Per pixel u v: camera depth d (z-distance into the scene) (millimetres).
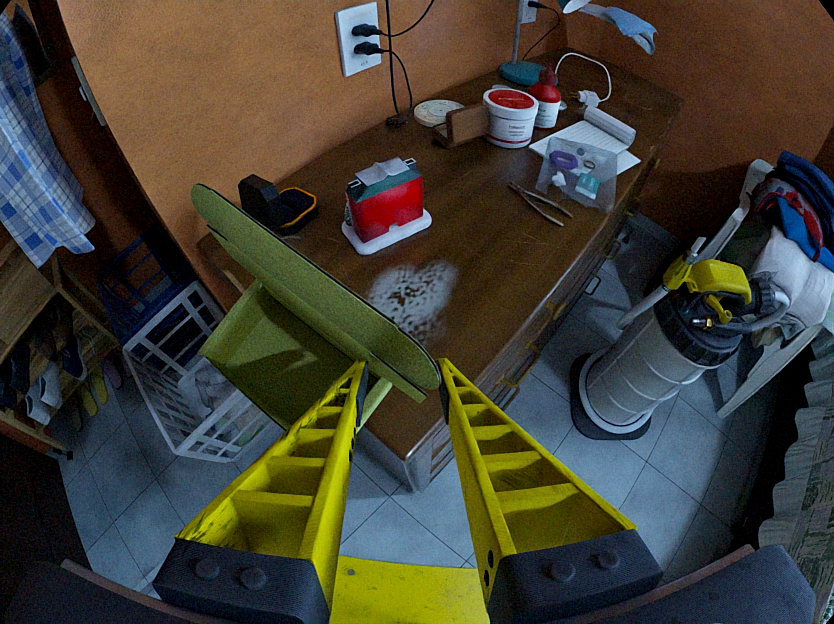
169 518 1016
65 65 602
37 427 957
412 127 612
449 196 507
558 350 1342
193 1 268
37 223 320
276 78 439
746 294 595
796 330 735
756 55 682
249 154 492
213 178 468
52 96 631
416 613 875
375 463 1151
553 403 1235
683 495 1005
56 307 943
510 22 714
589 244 461
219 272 454
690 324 677
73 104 723
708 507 961
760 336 870
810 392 772
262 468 79
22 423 875
